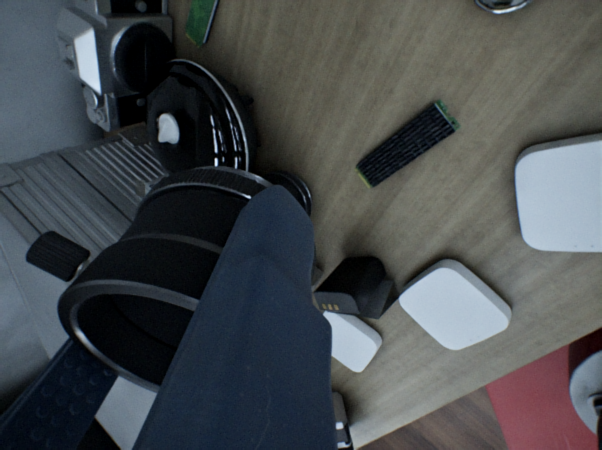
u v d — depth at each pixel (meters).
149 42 0.290
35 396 0.082
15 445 0.074
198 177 0.090
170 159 0.296
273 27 0.255
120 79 0.294
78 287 0.069
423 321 0.277
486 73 0.192
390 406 0.371
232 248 0.060
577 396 0.300
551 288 0.221
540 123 0.187
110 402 0.379
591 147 0.169
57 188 0.309
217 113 0.265
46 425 0.080
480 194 0.222
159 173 0.364
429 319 0.273
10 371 0.651
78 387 0.090
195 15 0.285
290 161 0.302
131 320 0.104
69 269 0.077
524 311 0.238
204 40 0.294
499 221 0.222
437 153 0.226
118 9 0.274
